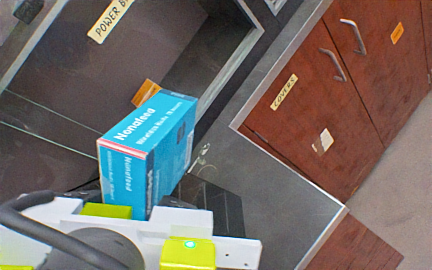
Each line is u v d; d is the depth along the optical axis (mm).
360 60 799
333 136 903
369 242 643
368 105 944
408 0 803
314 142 855
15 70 420
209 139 621
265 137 712
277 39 624
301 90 709
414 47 950
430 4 964
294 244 430
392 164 1258
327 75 742
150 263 178
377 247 710
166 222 196
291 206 456
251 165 531
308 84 714
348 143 984
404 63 959
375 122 1032
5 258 174
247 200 506
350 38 728
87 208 181
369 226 1213
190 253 164
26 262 176
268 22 597
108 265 88
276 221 461
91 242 157
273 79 614
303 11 614
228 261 203
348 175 1105
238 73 611
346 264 614
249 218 490
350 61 773
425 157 1196
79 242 86
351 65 784
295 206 453
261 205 487
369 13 727
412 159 1221
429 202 1127
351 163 1071
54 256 149
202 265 157
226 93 617
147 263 178
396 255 913
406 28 865
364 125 992
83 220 170
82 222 168
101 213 178
